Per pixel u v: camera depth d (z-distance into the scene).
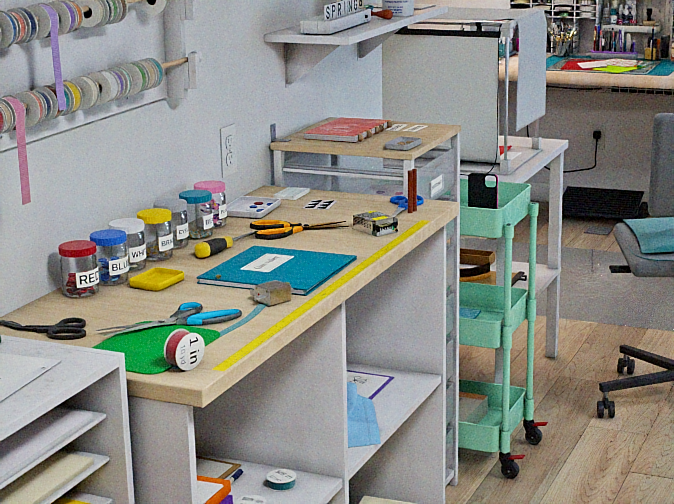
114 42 2.585
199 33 2.909
